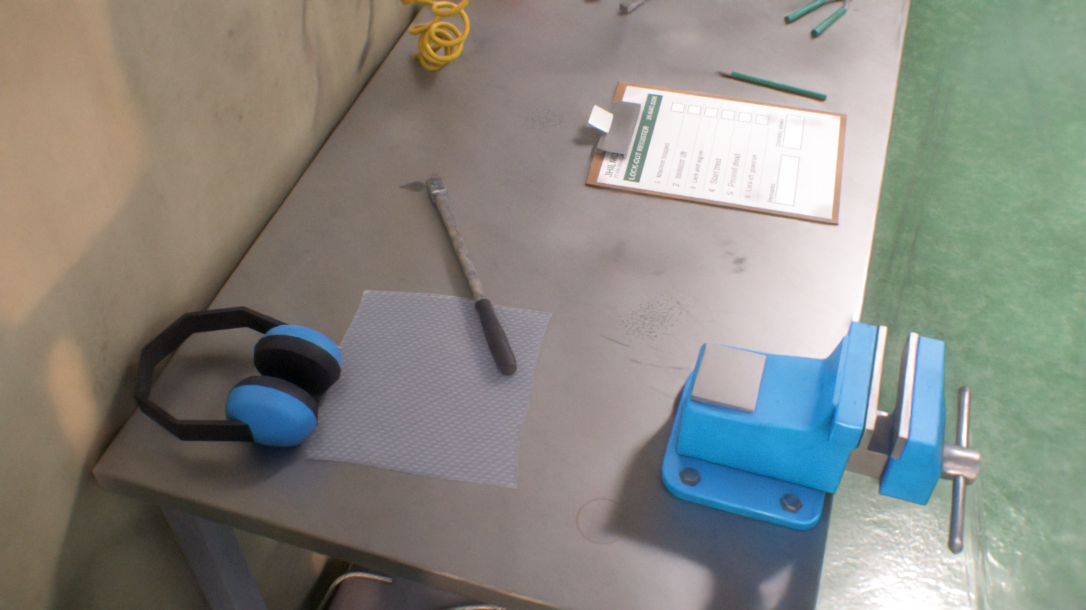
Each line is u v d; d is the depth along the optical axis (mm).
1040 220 2638
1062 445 2184
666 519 1037
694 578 995
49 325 981
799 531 1028
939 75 3045
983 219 2640
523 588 987
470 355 1175
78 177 974
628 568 1001
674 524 1033
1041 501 2095
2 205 888
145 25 1018
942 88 3004
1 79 856
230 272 1283
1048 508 2084
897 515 2073
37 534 1034
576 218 1325
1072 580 1980
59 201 956
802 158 1397
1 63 852
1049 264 2535
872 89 1506
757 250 1288
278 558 1622
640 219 1324
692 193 1351
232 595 1289
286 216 1326
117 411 1119
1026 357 2342
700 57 1558
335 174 1380
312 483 1064
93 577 1146
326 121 1443
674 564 1004
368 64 1533
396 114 1465
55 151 936
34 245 937
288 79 1314
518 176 1378
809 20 1623
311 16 1334
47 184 936
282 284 1248
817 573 998
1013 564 2002
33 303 953
